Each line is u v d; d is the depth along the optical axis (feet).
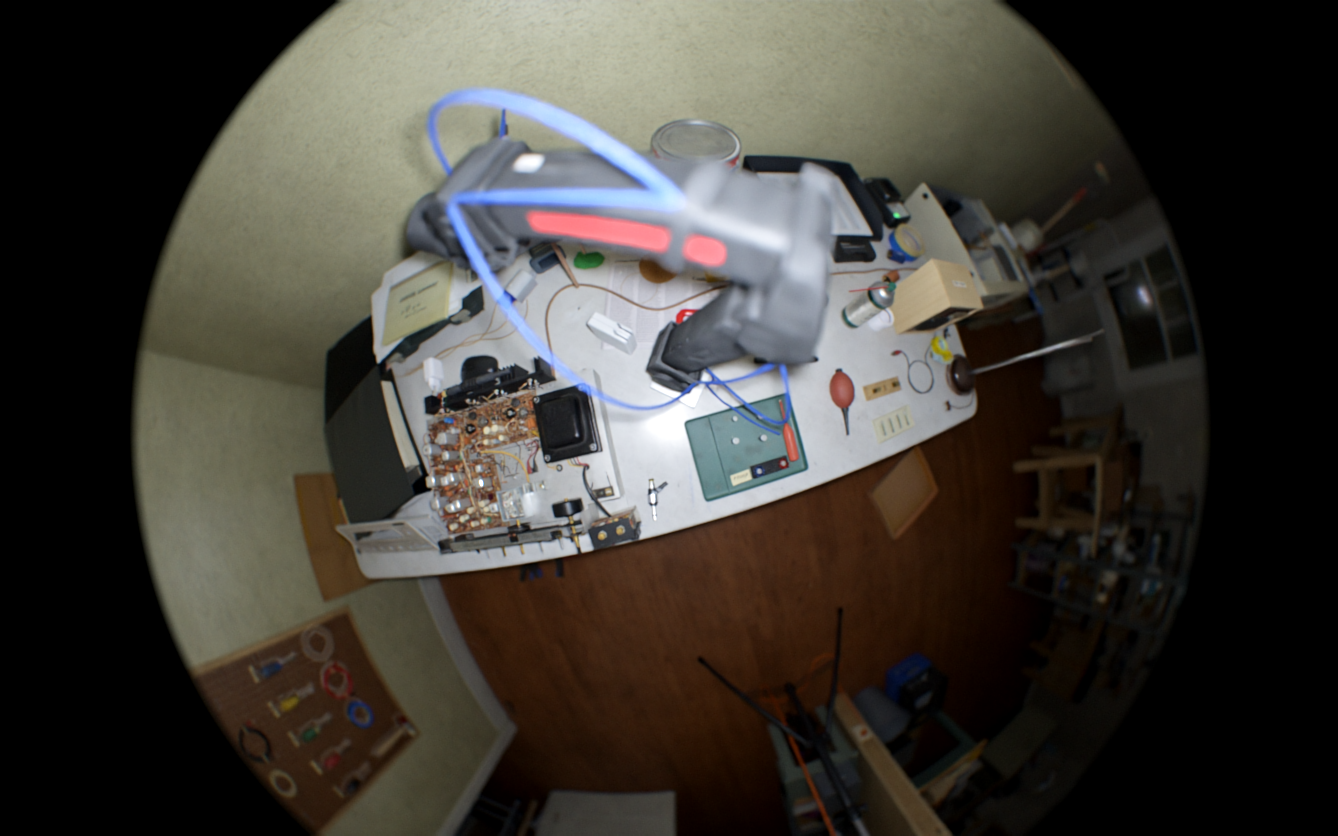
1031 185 1.280
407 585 3.404
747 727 3.931
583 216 0.470
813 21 0.541
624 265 1.920
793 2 0.428
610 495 1.640
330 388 1.786
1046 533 3.692
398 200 1.170
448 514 1.618
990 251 1.911
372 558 1.782
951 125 1.063
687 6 0.531
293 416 1.975
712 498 1.805
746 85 1.139
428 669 2.951
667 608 4.117
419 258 1.630
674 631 4.091
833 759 2.592
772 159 1.820
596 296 1.906
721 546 4.177
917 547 4.141
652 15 0.581
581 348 1.883
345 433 1.584
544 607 4.112
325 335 1.806
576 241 0.563
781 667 4.028
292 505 1.747
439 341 1.896
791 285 0.424
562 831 2.388
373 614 2.492
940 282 1.306
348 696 1.270
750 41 0.776
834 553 4.156
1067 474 3.137
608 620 4.103
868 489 4.217
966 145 1.227
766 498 1.822
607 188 0.427
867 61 0.750
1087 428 2.929
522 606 4.109
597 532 1.487
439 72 0.507
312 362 1.972
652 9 0.539
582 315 1.889
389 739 1.386
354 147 0.581
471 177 0.412
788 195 0.415
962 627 3.984
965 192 1.992
